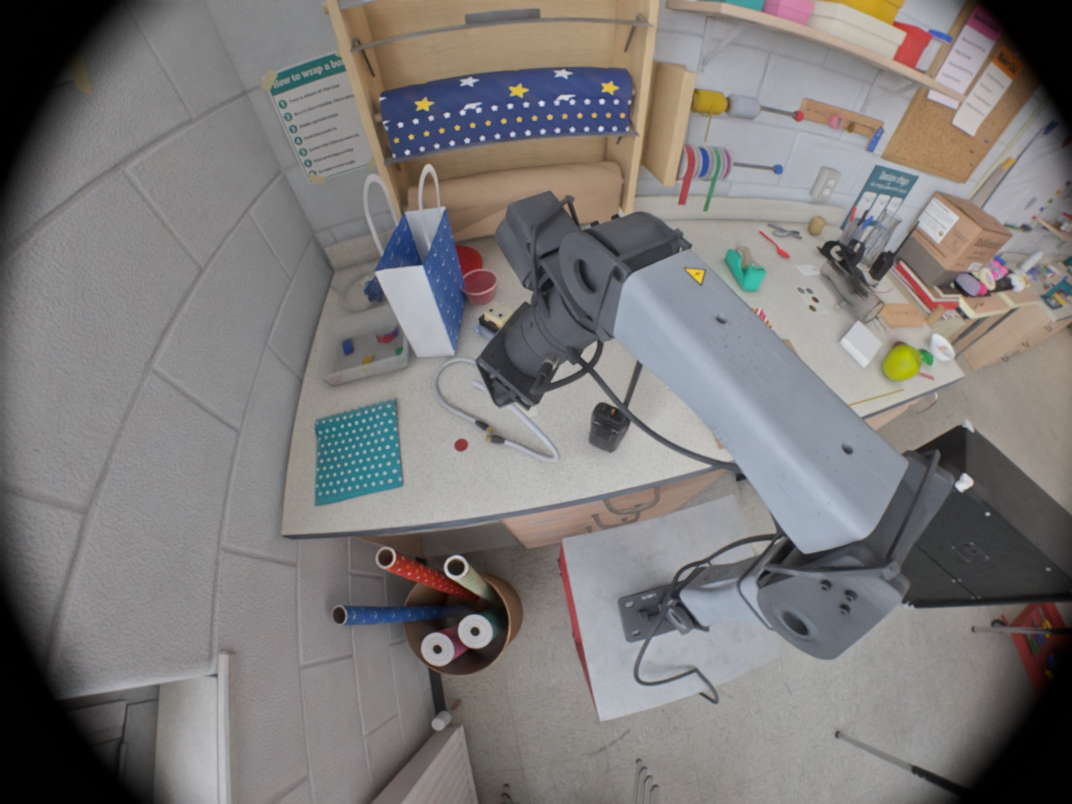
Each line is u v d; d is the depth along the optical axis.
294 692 0.385
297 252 0.694
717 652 0.420
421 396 0.634
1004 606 0.840
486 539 1.179
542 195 0.266
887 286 0.822
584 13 0.468
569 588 0.997
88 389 0.206
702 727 0.858
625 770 0.795
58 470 0.164
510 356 0.333
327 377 0.664
